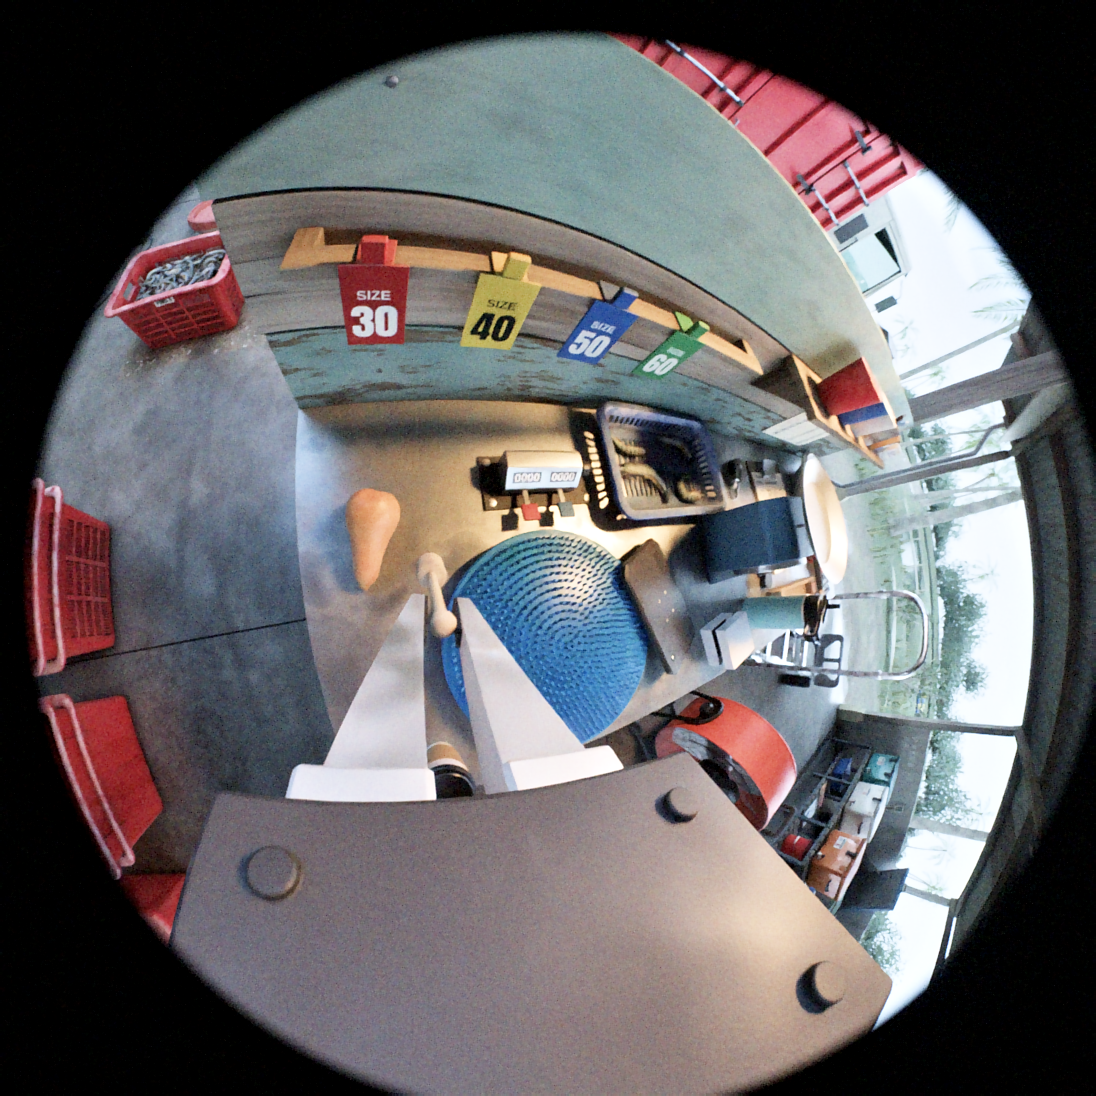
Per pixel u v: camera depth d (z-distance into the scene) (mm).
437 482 408
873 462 672
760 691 2074
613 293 230
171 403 625
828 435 769
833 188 888
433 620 125
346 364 281
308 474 327
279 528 886
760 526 510
